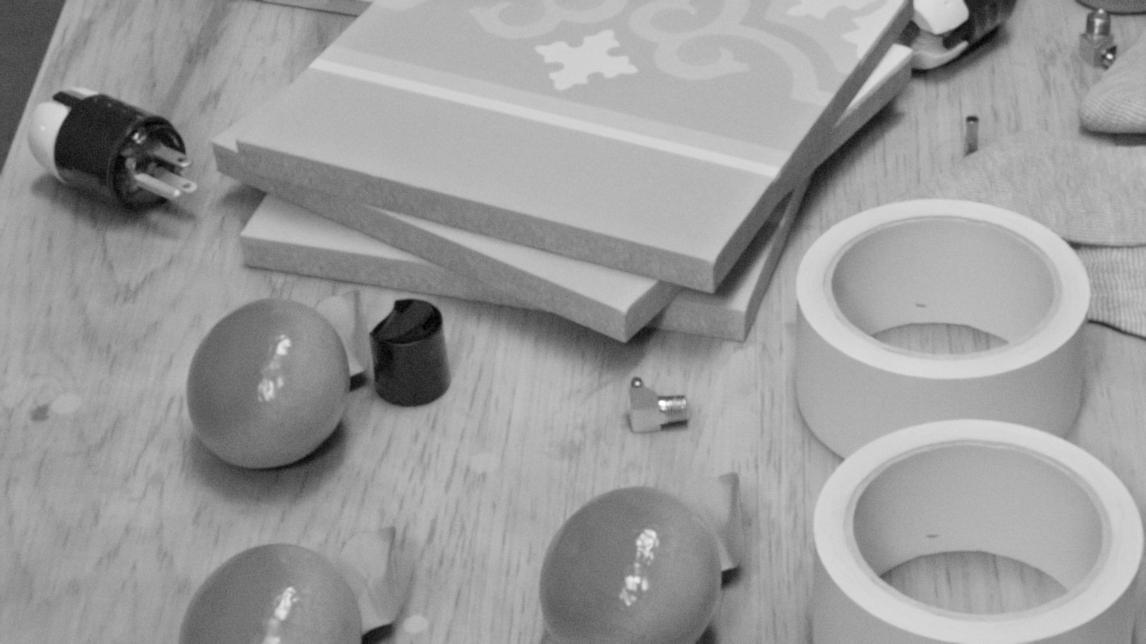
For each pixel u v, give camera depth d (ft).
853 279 2.941
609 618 2.508
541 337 3.056
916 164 3.290
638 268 2.963
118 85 3.538
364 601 2.676
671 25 3.292
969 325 3.025
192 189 3.251
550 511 2.817
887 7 3.298
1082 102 3.312
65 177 3.285
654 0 3.342
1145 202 3.168
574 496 2.834
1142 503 2.776
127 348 3.082
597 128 3.119
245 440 2.797
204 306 3.139
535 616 2.692
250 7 3.681
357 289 3.015
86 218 3.296
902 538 2.697
